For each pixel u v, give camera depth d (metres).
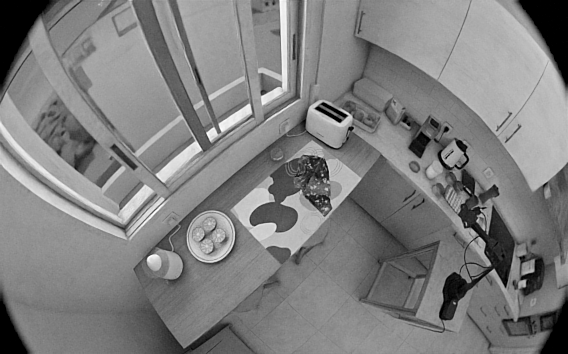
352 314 1.467
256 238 0.899
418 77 0.987
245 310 0.972
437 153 1.142
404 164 1.094
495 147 0.734
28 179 0.162
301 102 1.055
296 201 0.977
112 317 0.782
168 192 0.762
